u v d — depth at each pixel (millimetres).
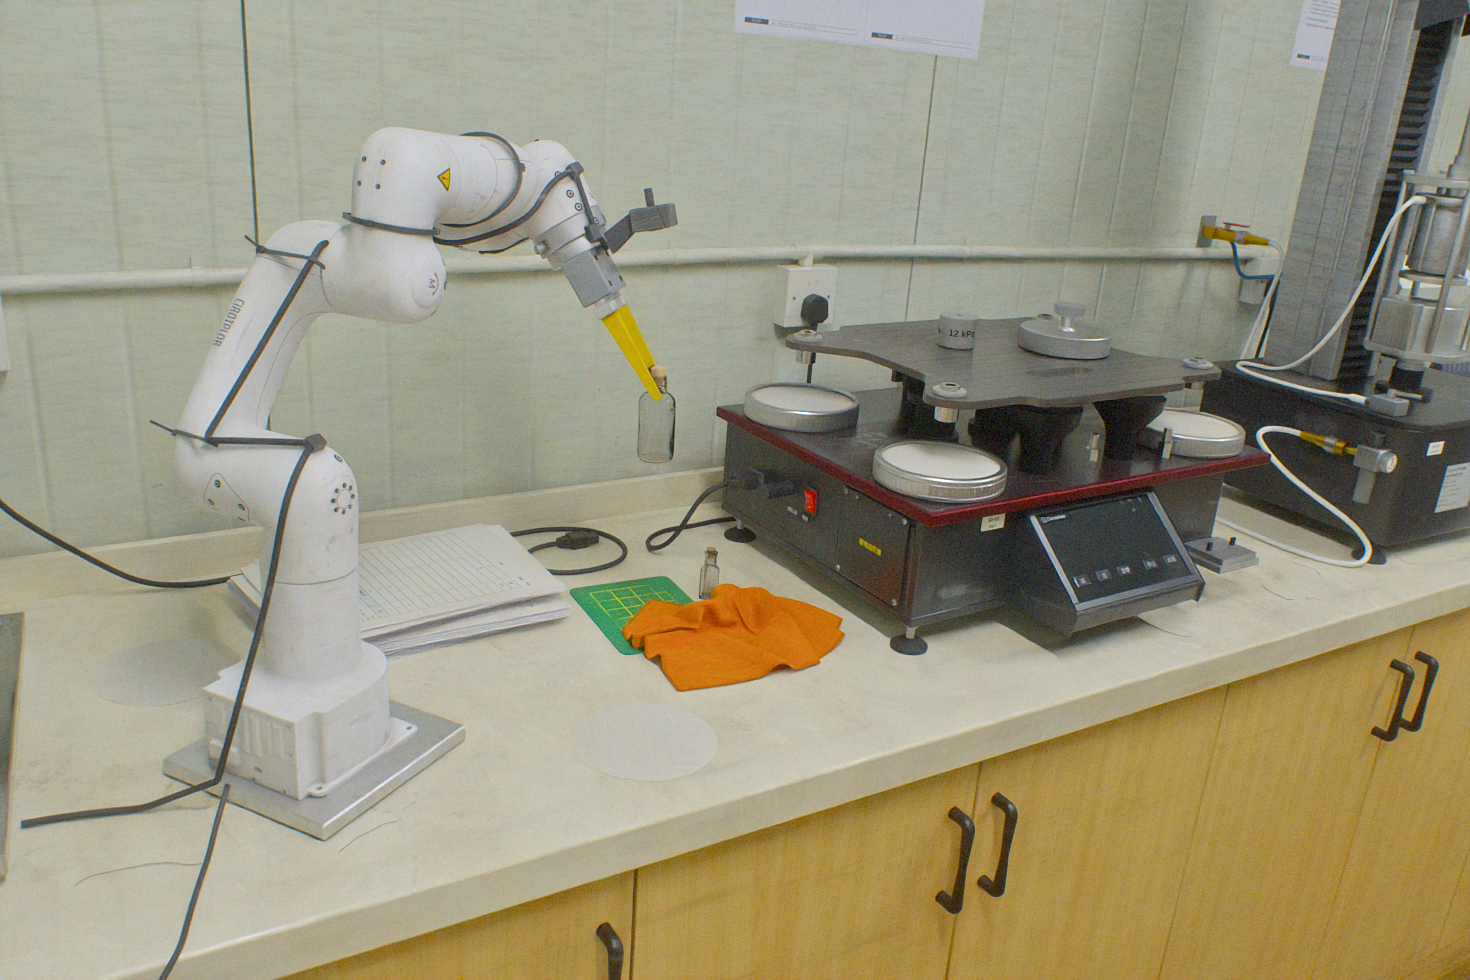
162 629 1298
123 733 1105
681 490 1751
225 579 1415
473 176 1061
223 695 1006
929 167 1815
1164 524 1468
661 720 1189
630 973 1127
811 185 1716
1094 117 1956
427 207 1017
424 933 950
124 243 1288
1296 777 1672
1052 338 1558
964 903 1358
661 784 1089
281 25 1298
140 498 1382
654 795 1072
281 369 1078
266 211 1351
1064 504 1412
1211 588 1607
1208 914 1669
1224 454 1548
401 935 938
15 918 869
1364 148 1782
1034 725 1274
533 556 1553
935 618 1365
